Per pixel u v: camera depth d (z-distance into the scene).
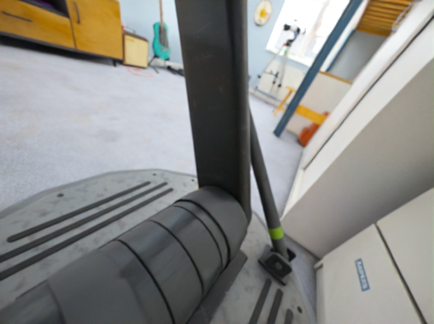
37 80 1.035
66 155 0.657
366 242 0.453
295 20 2.327
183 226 0.184
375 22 2.282
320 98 1.884
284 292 0.278
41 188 0.527
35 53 1.347
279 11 3.012
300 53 3.185
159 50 2.273
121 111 1.087
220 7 0.183
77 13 1.369
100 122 0.910
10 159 0.573
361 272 0.413
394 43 0.910
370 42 2.607
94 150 0.728
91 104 1.028
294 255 0.298
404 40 0.755
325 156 0.832
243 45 0.191
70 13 1.365
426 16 0.701
